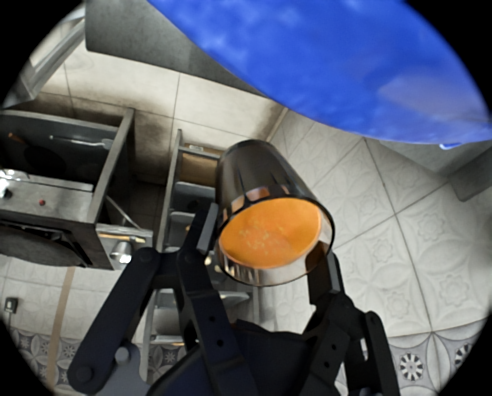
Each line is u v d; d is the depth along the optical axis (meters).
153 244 1.673
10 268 1.245
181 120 1.378
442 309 0.438
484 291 0.360
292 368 0.087
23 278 1.256
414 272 0.519
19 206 0.821
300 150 1.143
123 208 1.639
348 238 0.752
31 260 1.180
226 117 1.371
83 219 0.899
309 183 1.023
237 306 1.666
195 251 0.109
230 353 0.079
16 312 1.148
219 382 0.069
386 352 0.104
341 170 0.834
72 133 1.143
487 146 0.307
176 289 0.113
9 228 0.826
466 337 0.370
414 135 0.051
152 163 1.699
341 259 0.767
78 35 0.550
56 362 1.121
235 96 1.252
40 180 0.901
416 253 0.523
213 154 1.423
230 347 0.080
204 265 0.105
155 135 1.470
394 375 0.097
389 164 0.637
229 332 0.084
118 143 1.128
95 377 0.063
